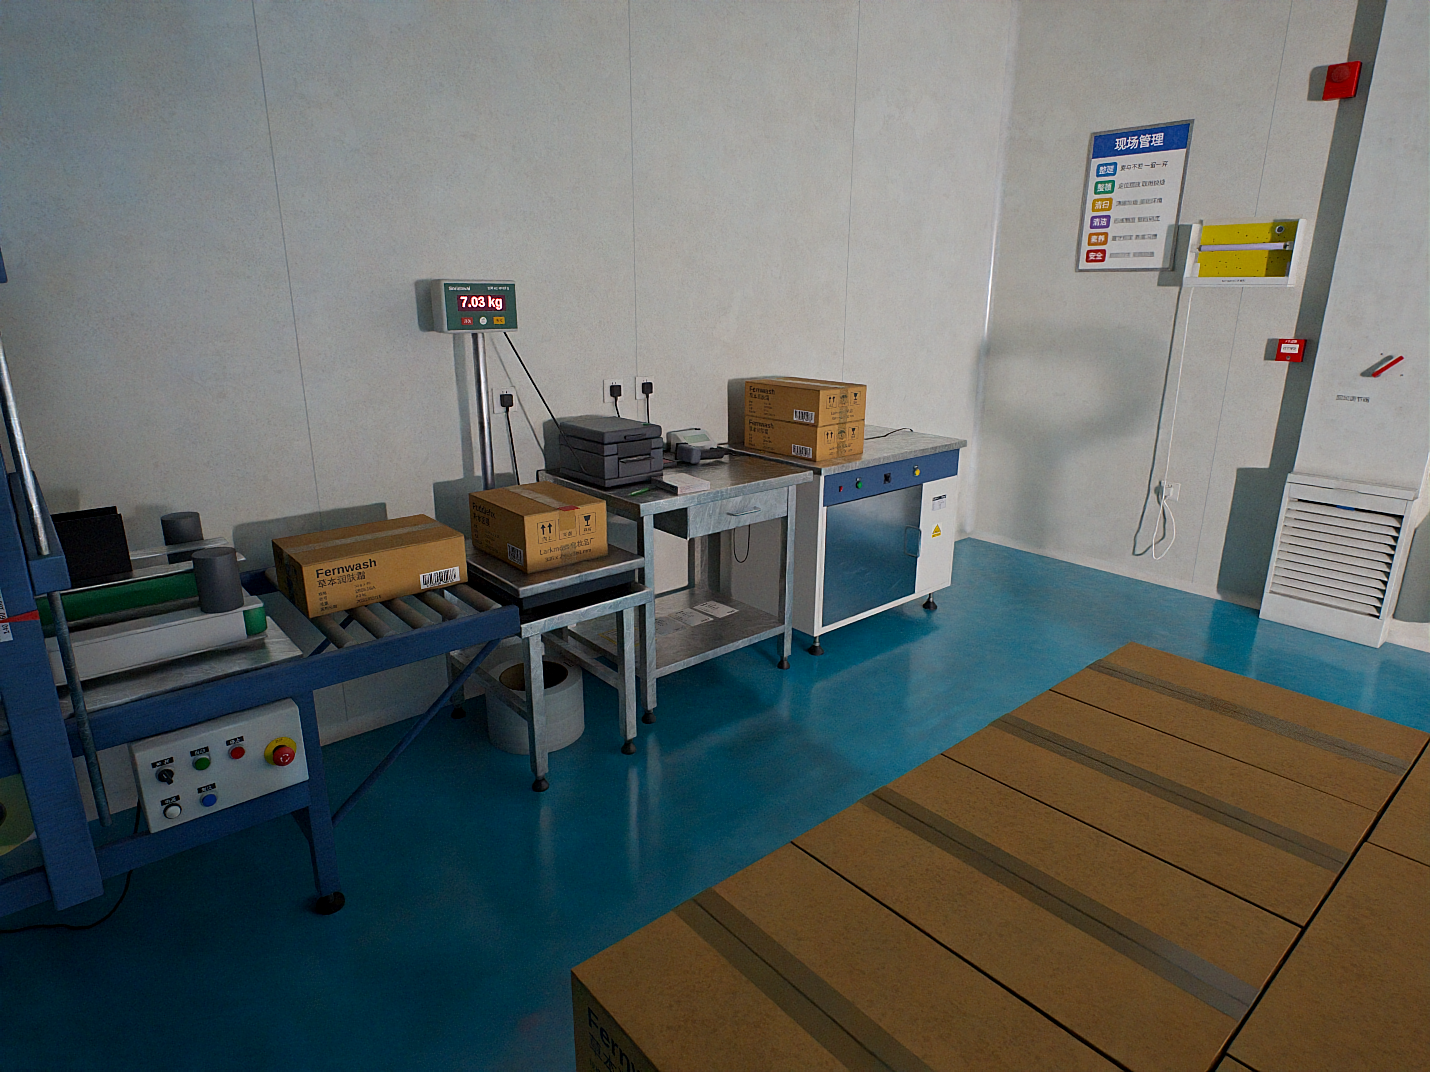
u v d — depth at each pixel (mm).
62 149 1916
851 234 3666
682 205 3056
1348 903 788
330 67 2230
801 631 3440
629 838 2143
